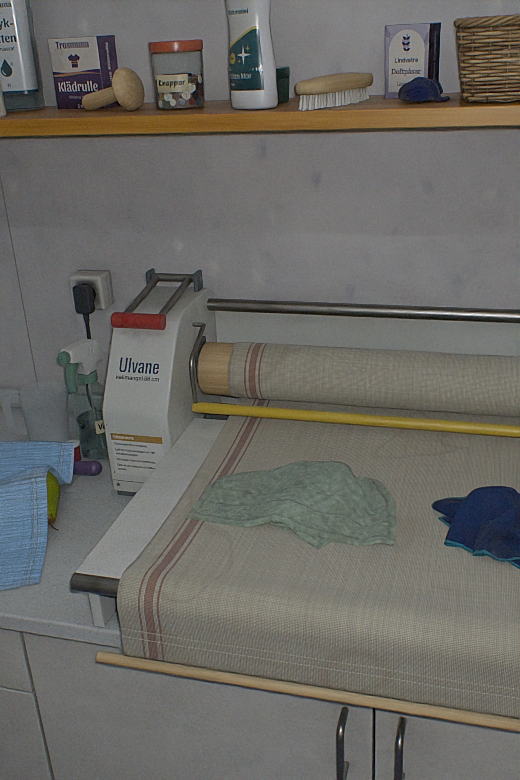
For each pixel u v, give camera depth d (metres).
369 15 1.233
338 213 1.371
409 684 0.907
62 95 1.332
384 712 1.020
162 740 1.157
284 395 1.325
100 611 1.054
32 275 1.588
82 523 1.296
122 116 1.178
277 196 1.388
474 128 1.258
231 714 1.097
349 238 1.384
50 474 1.311
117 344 1.310
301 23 1.265
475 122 1.051
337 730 1.008
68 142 1.453
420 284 1.383
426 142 1.286
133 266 1.519
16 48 1.301
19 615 1.098
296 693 0.951
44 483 1.278
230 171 1.393
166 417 1.271
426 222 1.337
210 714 1.108
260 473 1.168
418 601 0.914
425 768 1.040
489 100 1.066
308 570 0.983
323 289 1.434
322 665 0.931
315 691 0.944
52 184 1.495
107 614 1.070
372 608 0.905
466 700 0.894
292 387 1.308
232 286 1.480
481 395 1.225
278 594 0.936
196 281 1.387
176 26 1.318
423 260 1.364
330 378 1.286
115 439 1.314
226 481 1.156
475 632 0.868
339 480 1.100
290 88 1.309
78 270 1.544
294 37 1.276
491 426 1.202
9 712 1.227
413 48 1.151
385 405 1.287
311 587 0.949
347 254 1.396
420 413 1.309
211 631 0.954
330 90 1.112
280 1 1.260
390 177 1.323
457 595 0.925
